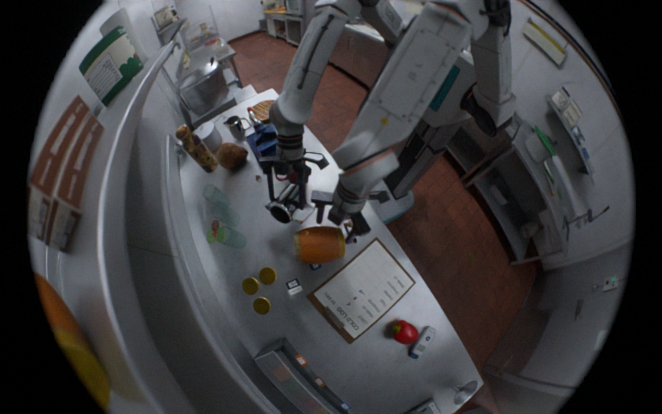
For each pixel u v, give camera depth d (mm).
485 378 873
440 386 379
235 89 1918
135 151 363
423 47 136
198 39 1806
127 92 124
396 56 157
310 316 509
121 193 79
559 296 633
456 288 1356
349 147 224
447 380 387
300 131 382
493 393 693
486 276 1384
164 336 207
